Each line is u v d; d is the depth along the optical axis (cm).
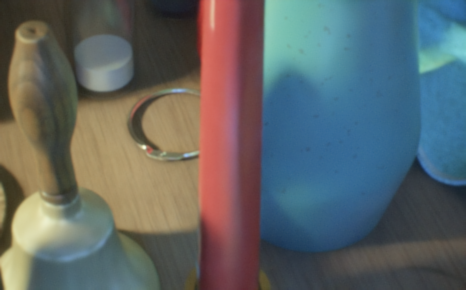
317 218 50.1
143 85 61.9
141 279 49.8
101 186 56.0
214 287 34.2
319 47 44.2
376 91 46.0
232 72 28.2
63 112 41.3
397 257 52.9
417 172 57.2
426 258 52.8
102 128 59.2
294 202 49.1
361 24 43.7
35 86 40.1
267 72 45.8
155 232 53.7
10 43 64.5
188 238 53.5
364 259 52.7
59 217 45.7
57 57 40.1
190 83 62.1
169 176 56.6
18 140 58.3
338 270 52.2
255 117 29.6
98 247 46.2
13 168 56.8
